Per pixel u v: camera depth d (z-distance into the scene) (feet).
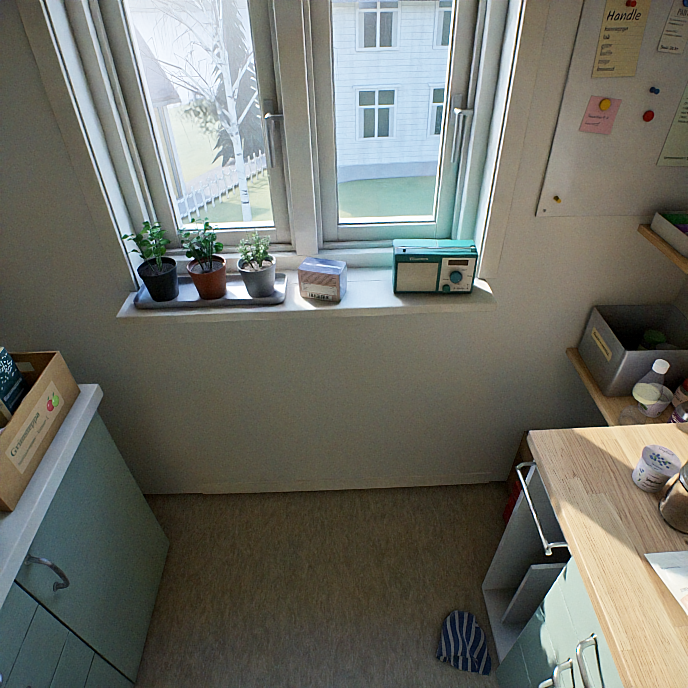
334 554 5.592
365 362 4.853
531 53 3.043
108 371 4.822
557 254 4.098
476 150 3.736
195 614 5.070
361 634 4.888
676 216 3.607
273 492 6.281
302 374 4.934
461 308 3.925
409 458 5.934
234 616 5.052
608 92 3.209
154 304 3.907
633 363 3.922
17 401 3.369
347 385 5.060
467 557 5.518
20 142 3.329
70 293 4.193
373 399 5.214
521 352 4.834
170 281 3.904
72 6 3.000
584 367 4.508
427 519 5.921
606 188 3.672
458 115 3.567
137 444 5.598
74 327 4.442
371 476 6.160
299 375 4.942
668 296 4.427
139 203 3.930
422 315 4.487
